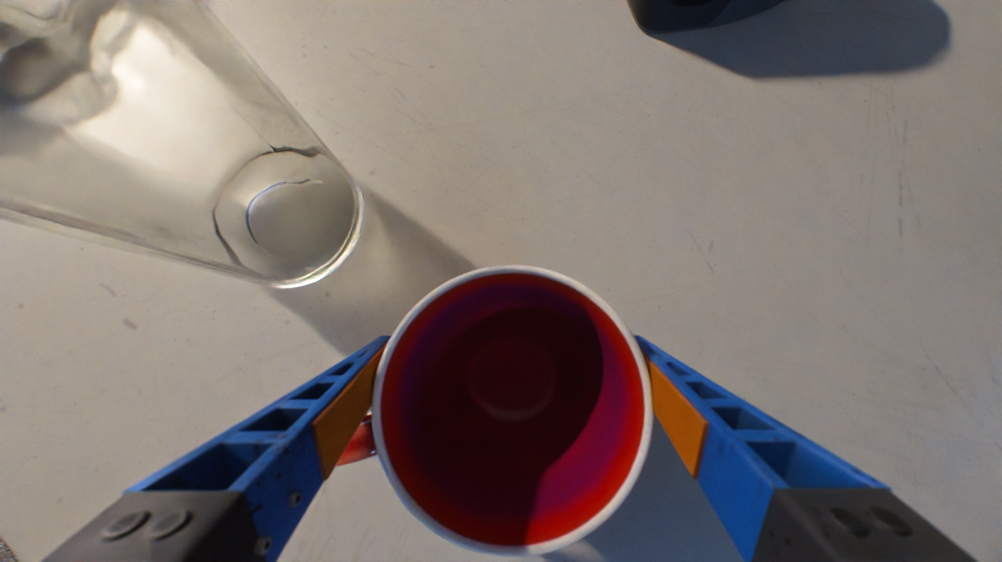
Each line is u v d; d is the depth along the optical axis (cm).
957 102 21.4
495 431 15.9
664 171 19.6
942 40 22.0
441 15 20.3
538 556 16.3
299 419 7.4
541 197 18.9
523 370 16.8
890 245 19.7
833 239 19.6
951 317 19.3
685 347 18.2
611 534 16.6
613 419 12.0
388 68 19.6
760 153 20.1
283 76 19.1
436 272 18.0
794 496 5.5
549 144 19.4
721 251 19.1
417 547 16.0
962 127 21.1
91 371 16.4
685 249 19.0
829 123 20.7
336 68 19.4
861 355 18.6
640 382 10.4
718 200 19.5
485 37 20.2
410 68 19.7
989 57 22.0
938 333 19.1
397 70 19.6
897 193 20.2
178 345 16.8
